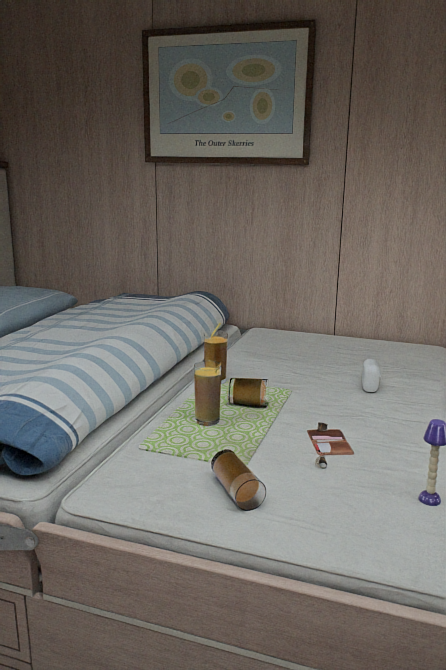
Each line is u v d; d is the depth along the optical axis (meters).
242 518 1.081
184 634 1.045
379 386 1.726
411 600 0.923
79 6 2.289
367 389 1.666
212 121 2.228
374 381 1.654
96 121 2.393
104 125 2.386
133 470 1.243
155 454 1.311
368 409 1.565
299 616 0.955
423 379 1.787
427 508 1.120
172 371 1.826
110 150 2.407
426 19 1.928
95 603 1.095
